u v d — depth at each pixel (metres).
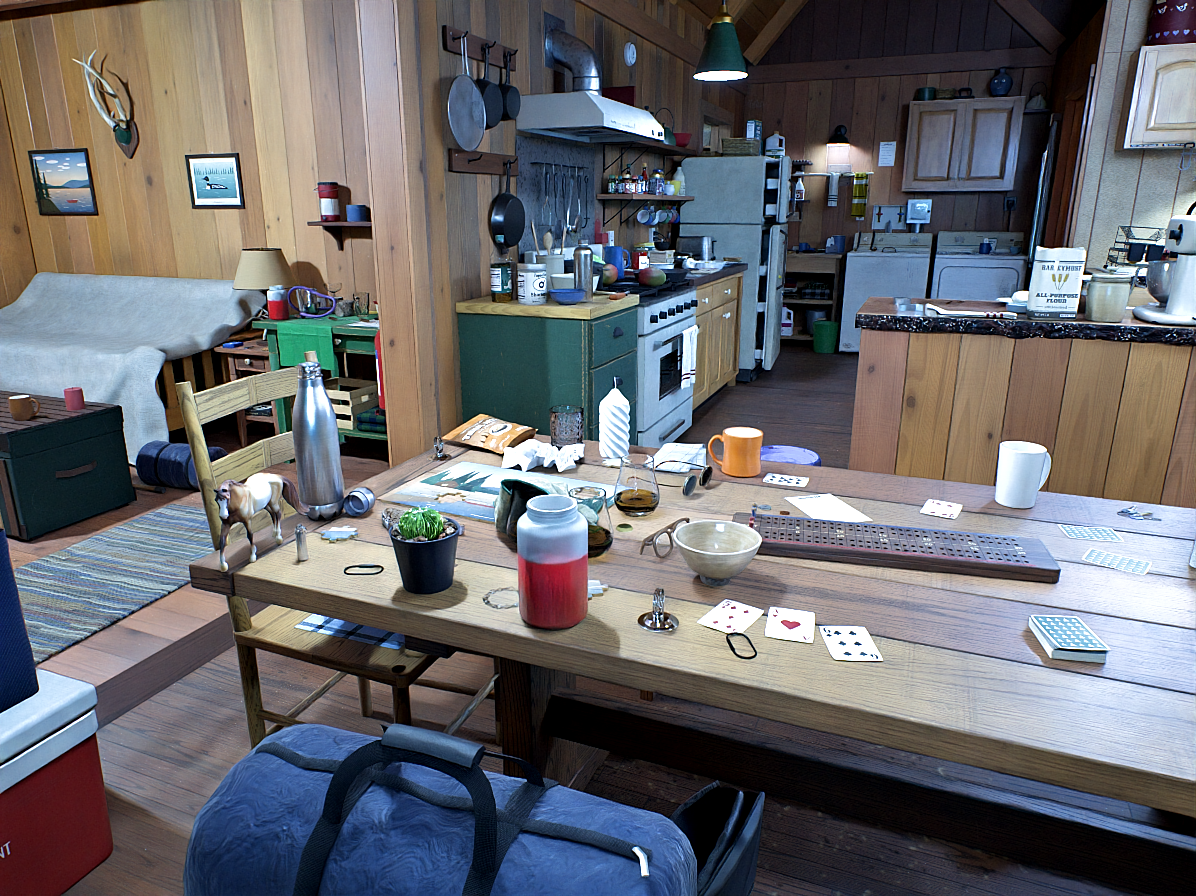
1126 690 0.959
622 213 5.271
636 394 3.972
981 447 2.963
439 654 1.241
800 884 1.635
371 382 4.445
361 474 4.156
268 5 4.302
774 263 5.928
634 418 3.950
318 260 4.608
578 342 3.362
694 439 4.765
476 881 0.804
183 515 3.592
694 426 5.048
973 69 7.167
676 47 5.837
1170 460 2.743
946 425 2.990
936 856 1.704
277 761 0.952
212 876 0.880
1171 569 1.279
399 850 0.836
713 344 5.277
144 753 2.034
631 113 4.111
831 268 7.598
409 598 1.190
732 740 1.511
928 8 7.205
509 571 1.278
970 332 2.869
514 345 3.482
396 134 3.069
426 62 3.158
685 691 1.010
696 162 5.953
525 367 3.490
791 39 7.693
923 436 3.031
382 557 1.330
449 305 3.493
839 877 1.651
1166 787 0.819
